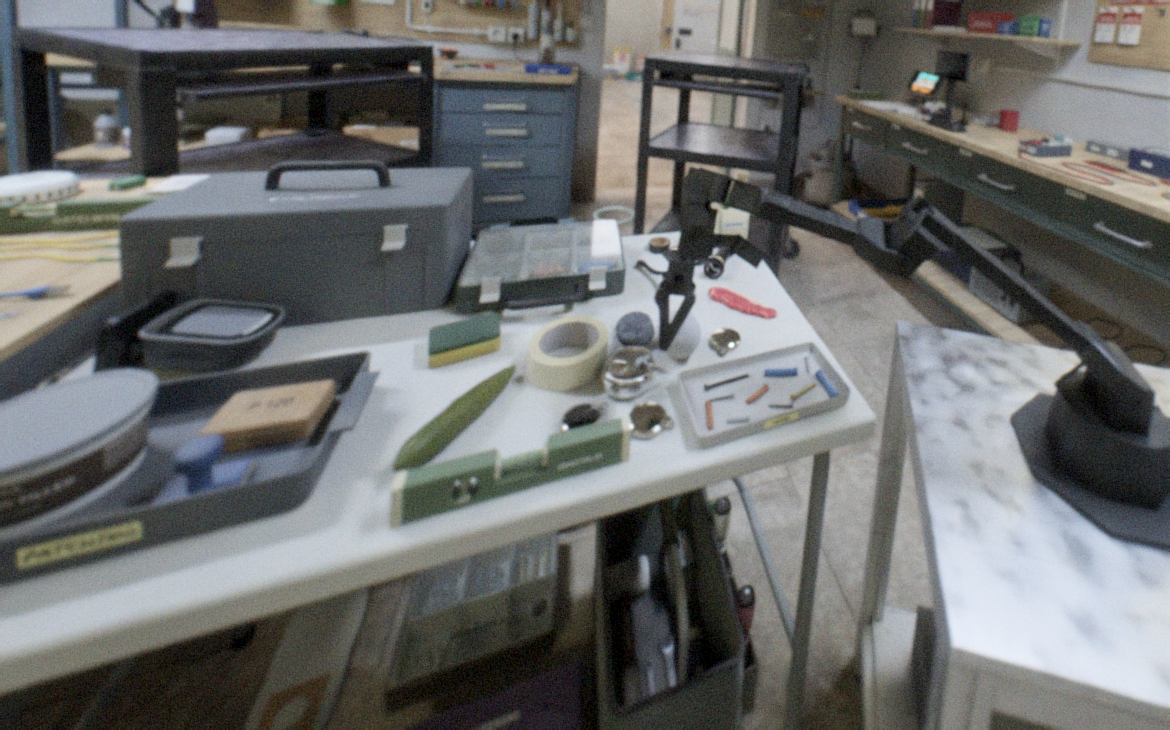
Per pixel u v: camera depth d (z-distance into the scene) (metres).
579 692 0.811
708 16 7.163
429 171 0.906
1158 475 0.546
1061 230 1.562
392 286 0.764
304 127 2.198
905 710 0.784
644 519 1.076
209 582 0.412
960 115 2.552
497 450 0.516
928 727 0.454
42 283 0.678
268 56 1.241
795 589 1.066
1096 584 0.474
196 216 0.666
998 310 1.876
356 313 0.750
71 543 0.406
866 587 0.899
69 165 2.040
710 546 0.967
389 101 2.629
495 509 0.493
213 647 0.885
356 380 0.581
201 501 0.439
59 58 1.687
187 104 2.323
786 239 2.431
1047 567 0.485
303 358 0.665
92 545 0.412
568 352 0.726
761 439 0.607
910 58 3.303
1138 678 0.405
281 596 0.420
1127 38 1.981
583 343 0.741
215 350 0.609
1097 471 0.566
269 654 0.883
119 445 0.473
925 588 1.092
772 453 0.602
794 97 1.952
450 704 0.843
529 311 0.813
